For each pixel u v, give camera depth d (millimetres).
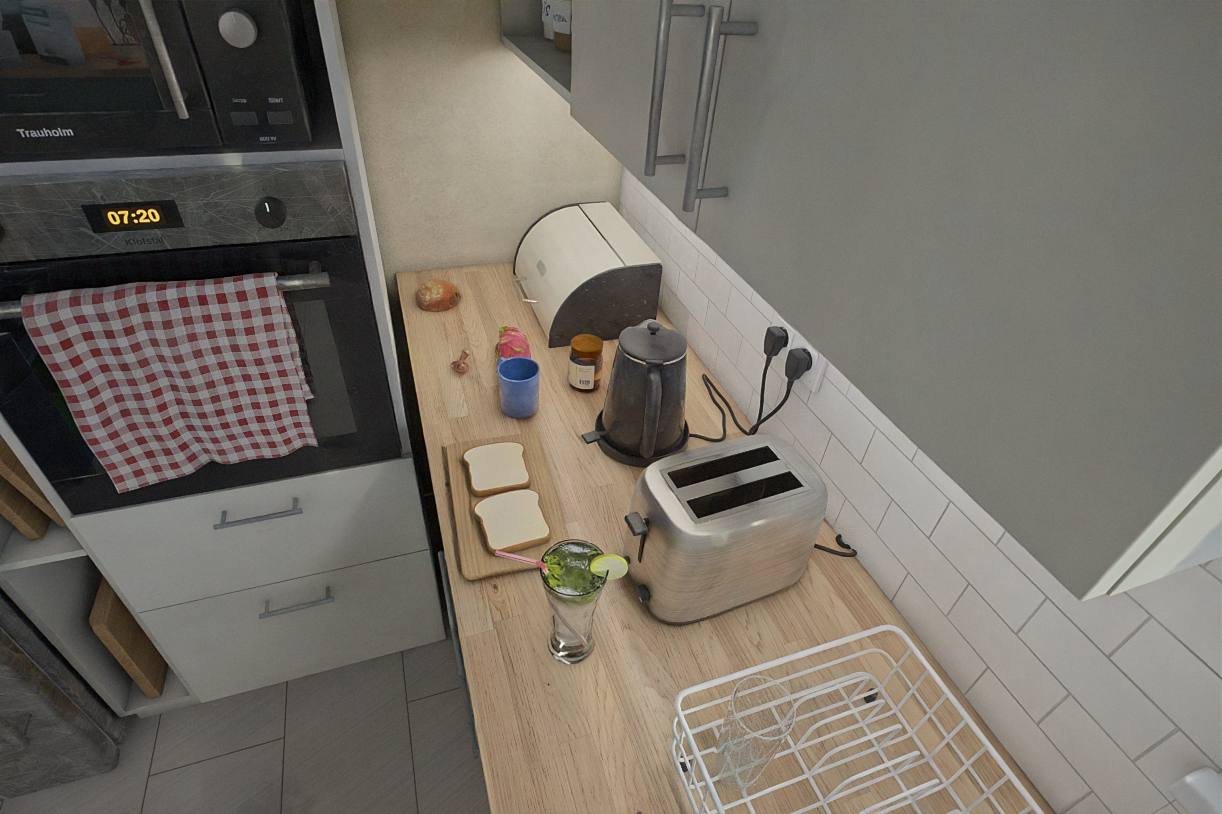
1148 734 614
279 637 1496
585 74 864
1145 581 320
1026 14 288
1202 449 250
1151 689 605
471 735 1325
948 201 344
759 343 1178
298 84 842
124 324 872
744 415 1279
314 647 1561
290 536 1315
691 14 547
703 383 1357
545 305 1448
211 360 944
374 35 1329
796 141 459
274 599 1413
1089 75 267
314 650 1568
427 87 1421
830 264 445
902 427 405
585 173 1667
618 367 1077
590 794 717
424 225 1611
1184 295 247
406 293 1582
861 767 758
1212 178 233
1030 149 296
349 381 1119
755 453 921
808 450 1084
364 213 987
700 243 1336
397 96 1413
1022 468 328
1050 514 317
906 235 376
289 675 1596
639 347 1048
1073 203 282
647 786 728
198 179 853
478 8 1361
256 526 1270
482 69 1436
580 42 863
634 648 862
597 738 766
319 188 910
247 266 943
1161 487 266
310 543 1346
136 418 969
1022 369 319
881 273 400
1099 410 286
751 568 857
